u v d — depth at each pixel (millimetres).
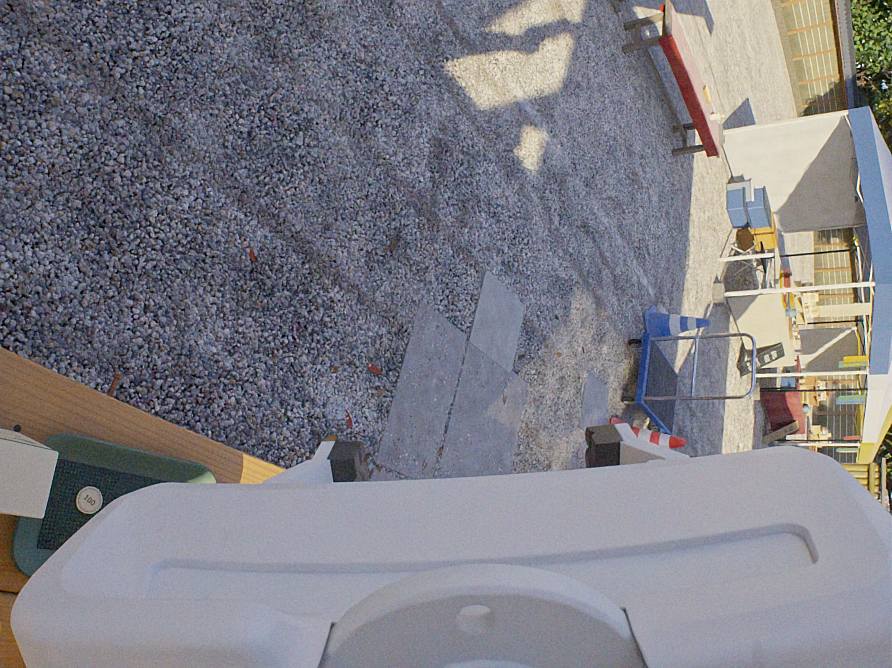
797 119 6364
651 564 109
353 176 1827
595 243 3394
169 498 140
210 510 134
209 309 1395
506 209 2578
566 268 3041
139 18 1241
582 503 130
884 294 5115
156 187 1285
